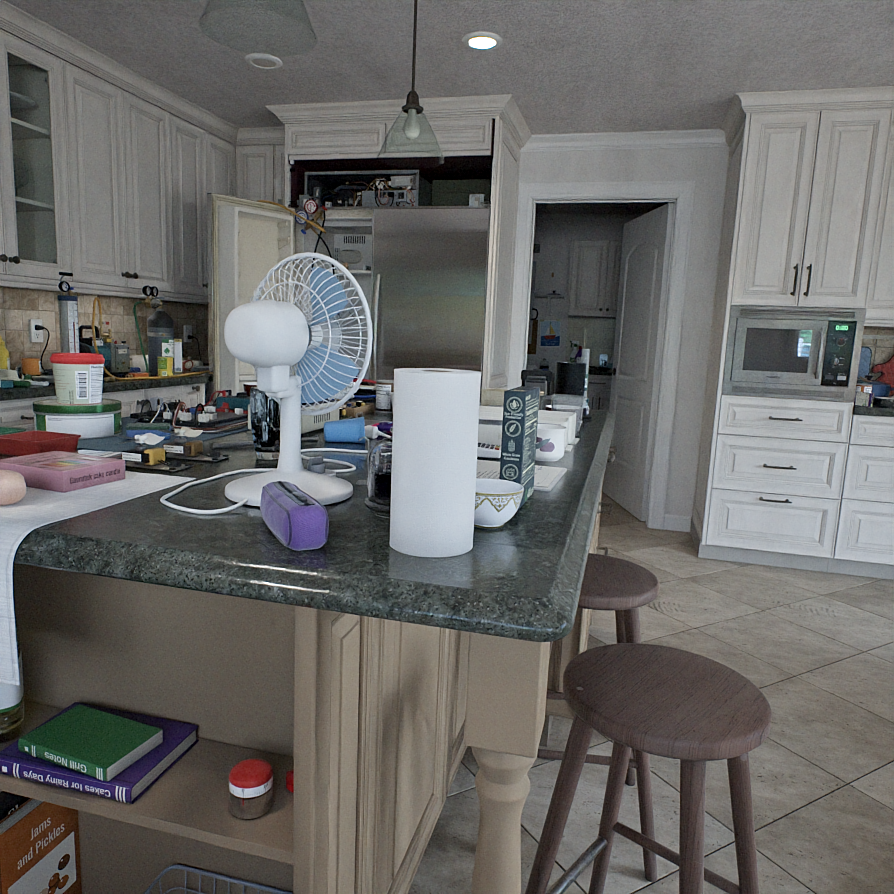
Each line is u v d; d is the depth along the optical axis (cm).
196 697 115.8
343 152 389.4
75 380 157.9
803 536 366.3
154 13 280.7
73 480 111.0
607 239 686.4
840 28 268.9
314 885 88.0
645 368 461.1
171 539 88.9
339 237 452.0
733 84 330.9
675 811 176.9
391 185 399.4
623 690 108.8
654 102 360.2
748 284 356.6
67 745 104.9
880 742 212.2
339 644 91.6
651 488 444.4
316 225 394.3
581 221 689.1
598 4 257.8
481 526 99.4
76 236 327.6
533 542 94.1
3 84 284.2
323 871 91.5
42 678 124.0
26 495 107.3
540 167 433.7
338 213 404.3
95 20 289.6
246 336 101.5
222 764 109.8
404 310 395.7
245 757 111.8
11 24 282.7
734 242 354.5
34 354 350.2
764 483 367.4
